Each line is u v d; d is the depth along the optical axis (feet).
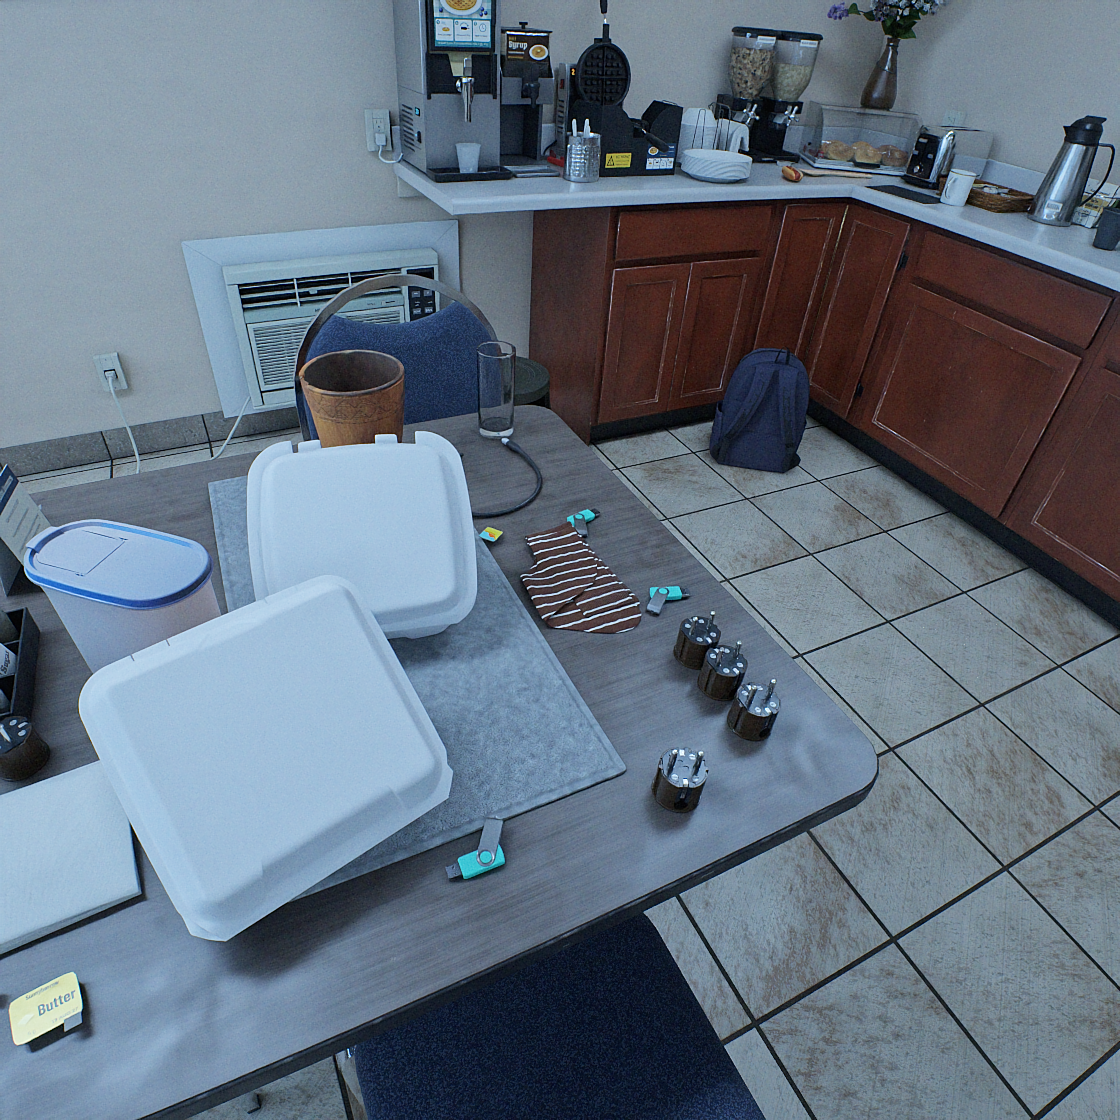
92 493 3.319
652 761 2.324
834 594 6.828
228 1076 1.571
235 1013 1.675
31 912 1.780
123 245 6.818
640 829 2.130
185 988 1.710
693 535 7.451
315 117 6.885
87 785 2.081
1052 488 6.699
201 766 1.693
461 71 6.408
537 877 1.996
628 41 7.706
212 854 1.642
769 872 4.597
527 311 9.220
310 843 1.752
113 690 1.664
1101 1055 3.775
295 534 2.391
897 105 9.081
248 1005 1.692
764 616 6.536
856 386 8.608
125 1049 1.594
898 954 4.208
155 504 3.276
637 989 2.606
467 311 4.488
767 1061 3.735
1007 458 7.068
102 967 1.731
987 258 6.712
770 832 2.142
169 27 5.959
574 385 8.581
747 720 2.359
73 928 1.798
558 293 8.375
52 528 2.199
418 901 1.923
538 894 1.958
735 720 2.407
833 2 8.404
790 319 8.758
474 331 4.542
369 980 1.757
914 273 7.483
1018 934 4.319
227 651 1.805
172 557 2.155
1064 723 5.693
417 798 1.943
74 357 7.216
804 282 8.492
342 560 2.405
